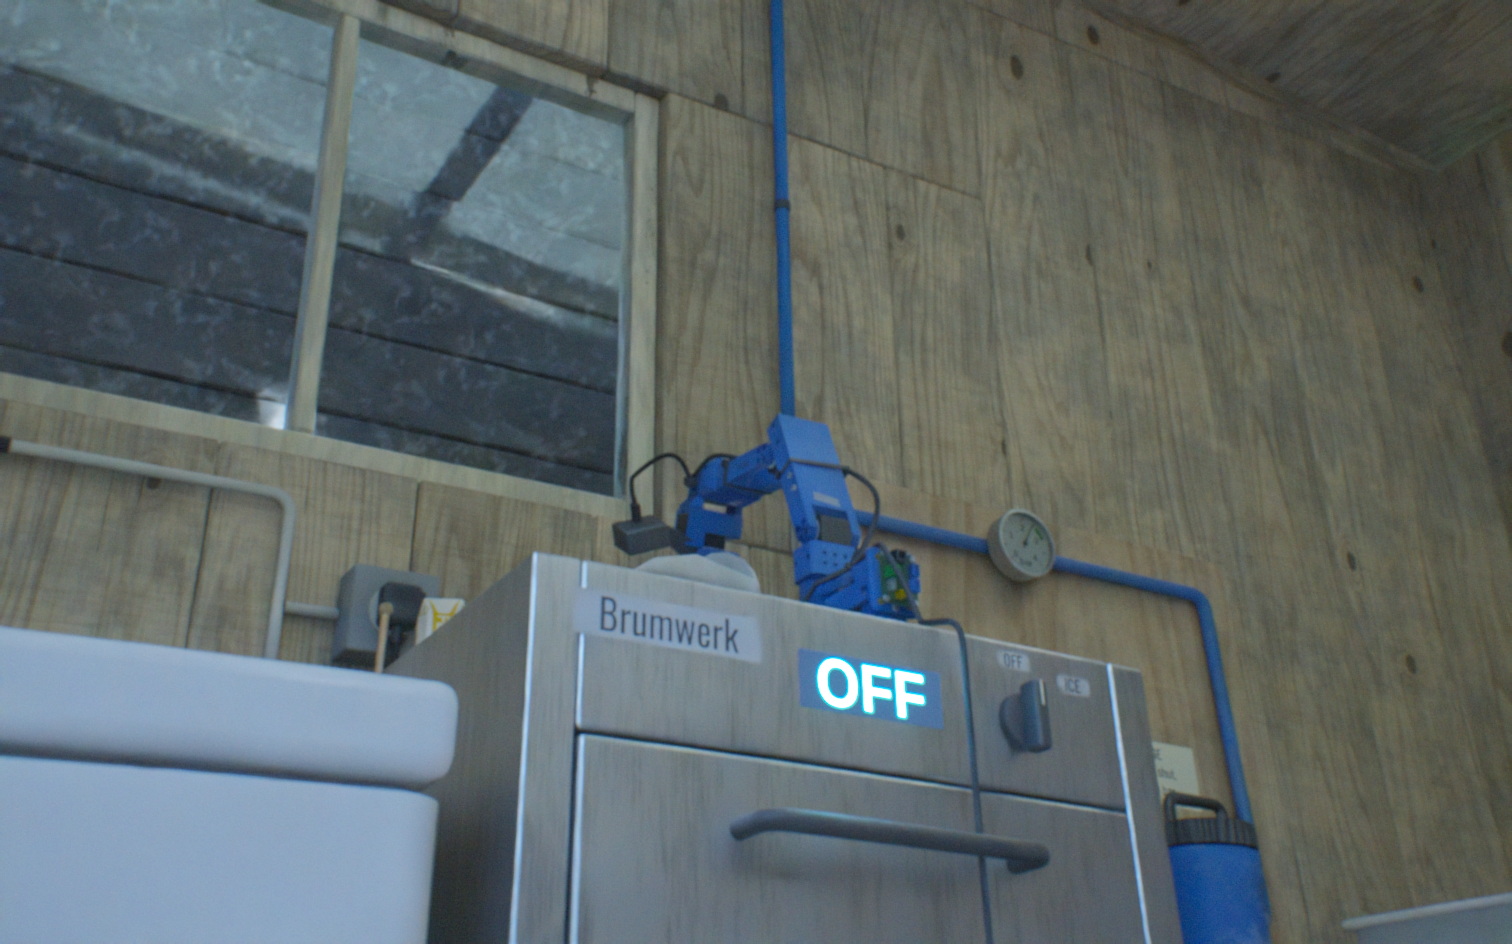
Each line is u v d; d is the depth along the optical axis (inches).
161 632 58.52
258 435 64.19
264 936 33.36
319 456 65.13
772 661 43.64
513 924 37.18
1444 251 112.84
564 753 39.44
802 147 85.73
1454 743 92.92
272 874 33.88
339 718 35.68
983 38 97.62
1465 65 110.72
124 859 32.64
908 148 90.09
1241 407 95.84
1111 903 46.20
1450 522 101.47
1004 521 78.55
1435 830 89.11
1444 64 110.74
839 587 51.88
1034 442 85.68
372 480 65.00
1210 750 82.02
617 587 42.07
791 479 55.00
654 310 77.03
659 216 79.66
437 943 40.57
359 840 35.03
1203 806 75.25
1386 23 107.87
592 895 38.30
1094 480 86.85
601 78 81.59
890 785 43.91
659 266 78.26
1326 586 93.01
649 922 38.77
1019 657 48.25
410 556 64.59
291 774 35.65
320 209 69.93
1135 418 90.63
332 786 35.19
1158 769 79.66
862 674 44.99
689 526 60.82
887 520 76.14
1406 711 92.00
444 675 44.68
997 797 45.63
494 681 41.43
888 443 80.27
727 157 82.57
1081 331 91.32
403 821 35.67
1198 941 70.85
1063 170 96.44
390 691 36.51
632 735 40.68
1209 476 91.81
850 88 89.61
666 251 78.00
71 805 32.55
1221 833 72.39
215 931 32.94
